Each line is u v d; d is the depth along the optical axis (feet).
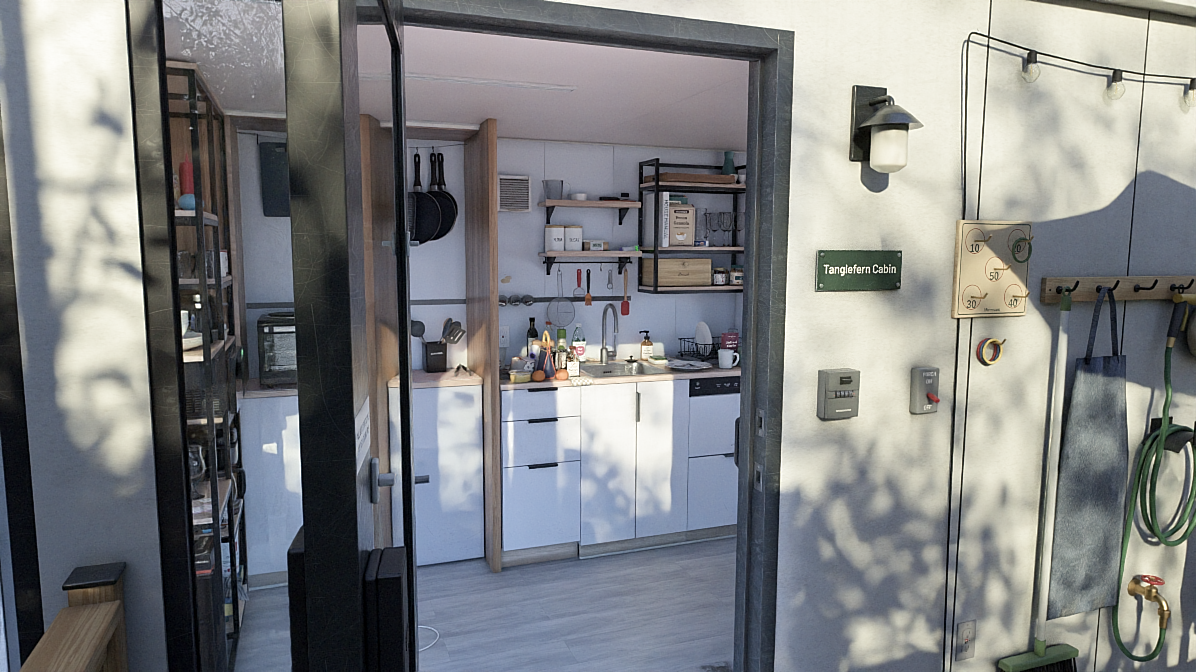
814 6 5.950
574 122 11.782
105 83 4.373
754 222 6.183
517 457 12.168
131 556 4.684
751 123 6.377
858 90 6.129
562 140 13.756
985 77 6.628
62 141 4.331
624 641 10.130
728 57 5.953
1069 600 7.482
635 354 14.792
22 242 4.316
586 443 12.563
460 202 13.294
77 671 3.700
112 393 4.554
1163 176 7.546
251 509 11.431
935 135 6.501
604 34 5.494
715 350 14.426
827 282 6.226
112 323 4.514
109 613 4.285
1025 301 7.011
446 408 12.305
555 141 13.733
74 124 4.342
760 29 5.798
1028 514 7.394
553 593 11.529
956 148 6.596
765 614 6.409
